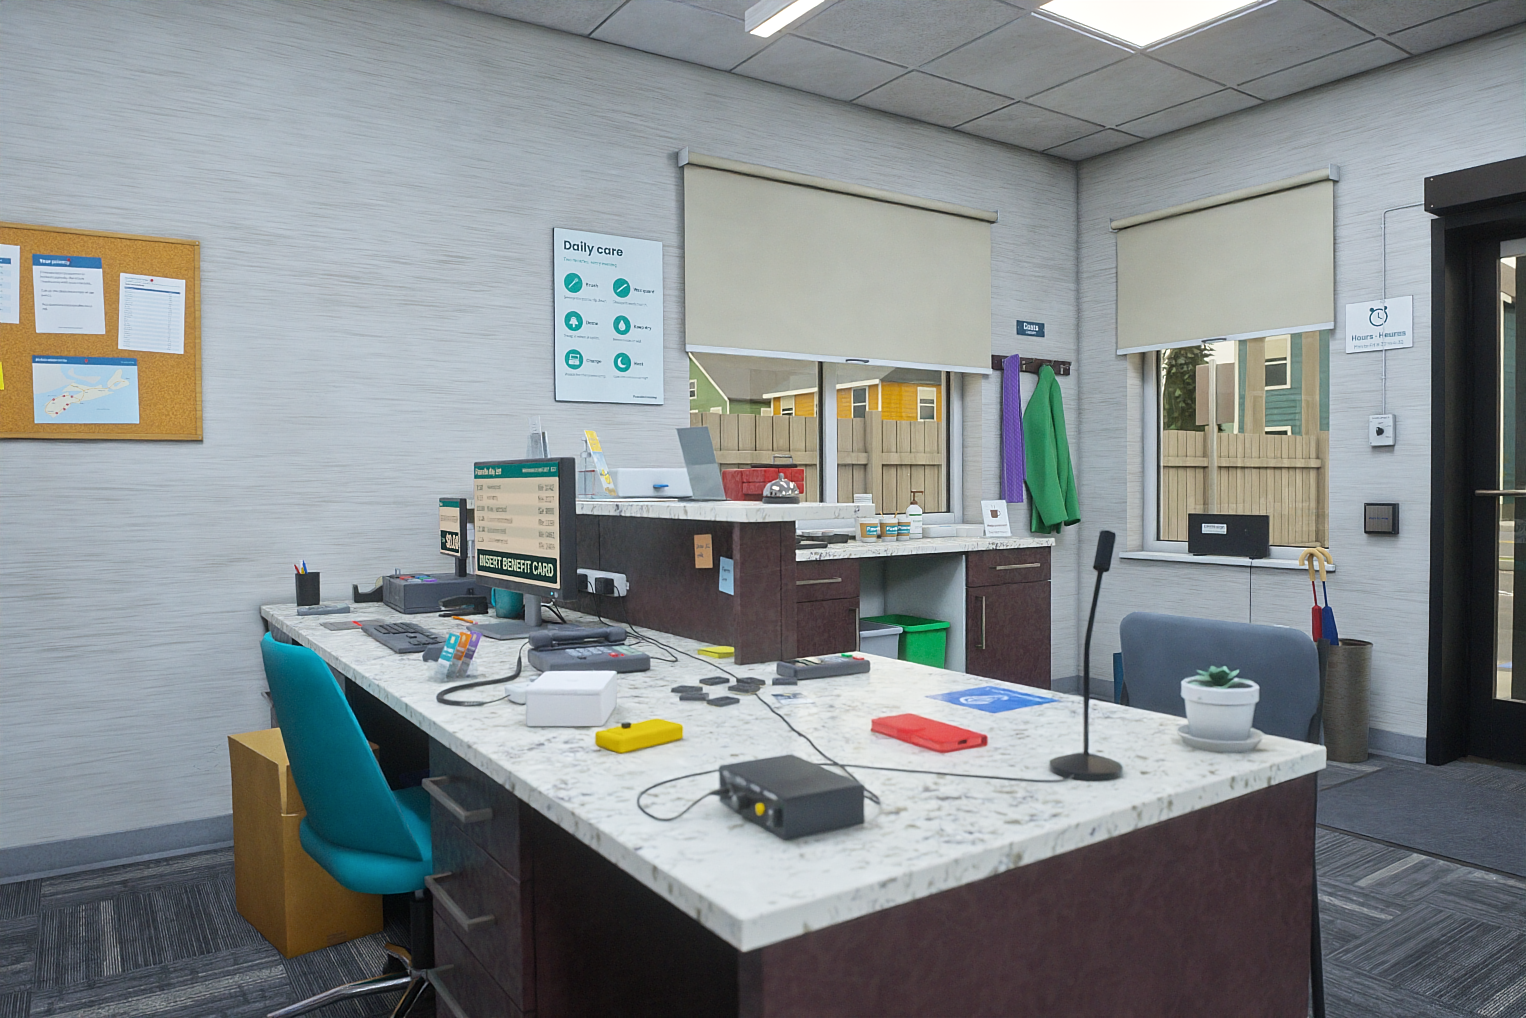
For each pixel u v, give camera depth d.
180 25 3.018
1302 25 3.632
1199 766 1.304
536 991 1.377
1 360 2.782
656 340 3.920
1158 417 5.085
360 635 2.520
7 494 2.808
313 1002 1.960
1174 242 4.769
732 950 1.548
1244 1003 1.292
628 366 3.857
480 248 3.546
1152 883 1.176
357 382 3.329
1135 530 5.100
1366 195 4.066
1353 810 3.363
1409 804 3.411
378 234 3.355
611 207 3.818
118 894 2.746
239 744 2.562
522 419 3.644
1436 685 3.881
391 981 1.995
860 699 1.739
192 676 3.076
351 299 3.313
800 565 3.682
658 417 3.945
